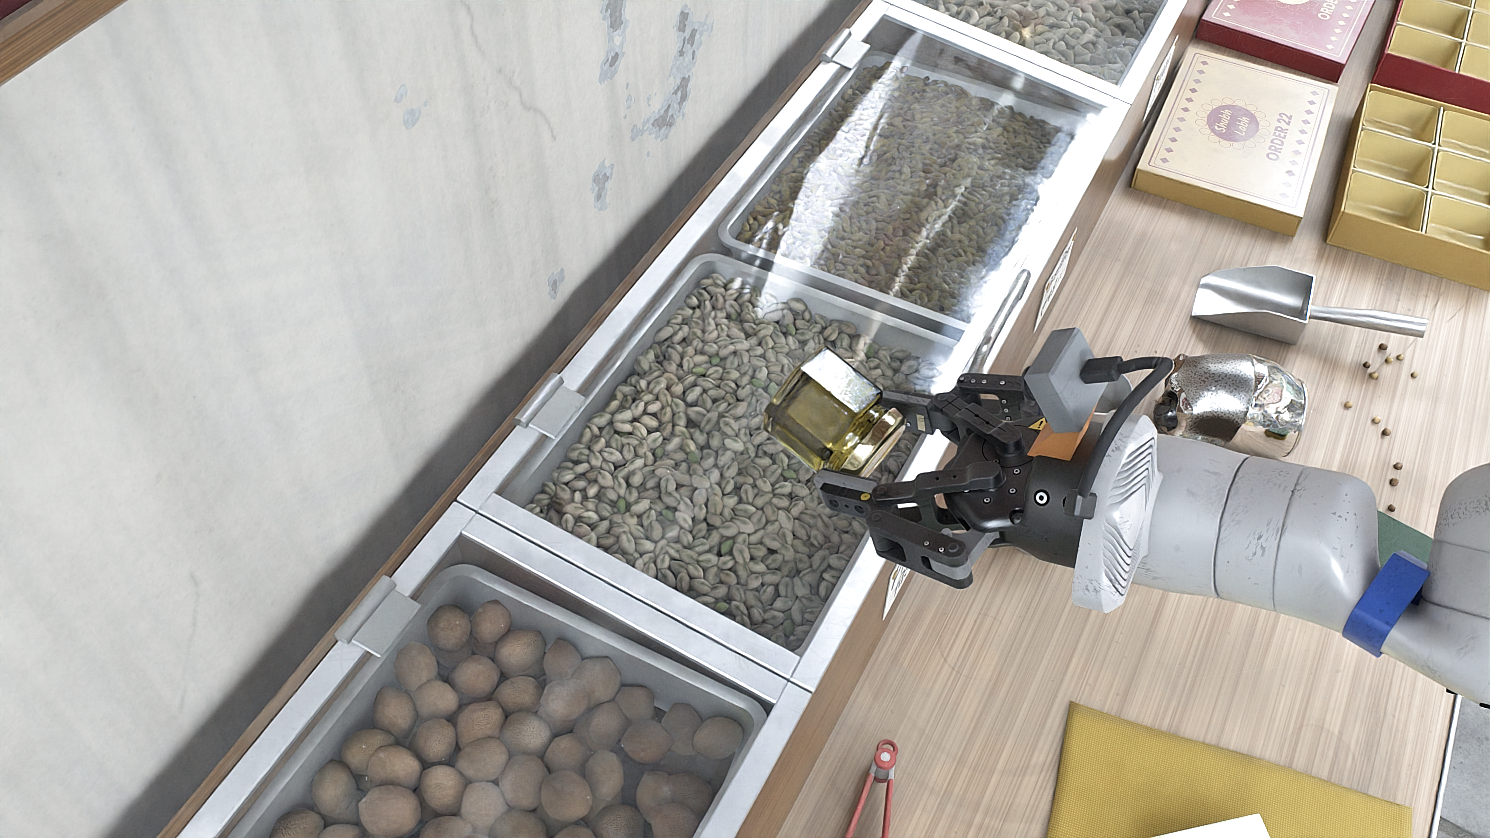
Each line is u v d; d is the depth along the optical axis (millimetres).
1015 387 701
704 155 1187
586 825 820
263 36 634
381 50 720
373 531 903
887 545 664
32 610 634
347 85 705
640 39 991
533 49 861
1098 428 629
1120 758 957
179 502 706
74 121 551
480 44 804
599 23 926
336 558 872
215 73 615
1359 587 544
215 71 614
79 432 620
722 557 924
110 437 640
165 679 751
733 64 1170
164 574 716
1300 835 918
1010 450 664
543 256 981
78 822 724
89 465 634
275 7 634
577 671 857
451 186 834
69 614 659
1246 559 568
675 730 841
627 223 1093
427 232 828
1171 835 887
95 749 715
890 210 1150
